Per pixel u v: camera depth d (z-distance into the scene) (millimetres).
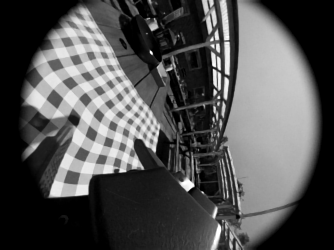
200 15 1718
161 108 587
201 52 3128
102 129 169
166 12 1898
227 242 1611
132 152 254
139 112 332
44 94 58
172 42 578
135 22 218
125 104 260
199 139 8635
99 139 157
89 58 132
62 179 67
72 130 56
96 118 157
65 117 93
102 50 164
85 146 123
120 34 230
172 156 2757
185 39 2760
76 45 94
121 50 244
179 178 59
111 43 193
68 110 98
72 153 96
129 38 272
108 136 182
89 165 120
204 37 2360
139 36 258
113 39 199
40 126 54
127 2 1052
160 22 1219
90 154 129
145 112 377
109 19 162
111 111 202
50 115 69
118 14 198
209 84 4066
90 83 143
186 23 2205
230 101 2157
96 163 136
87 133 132
